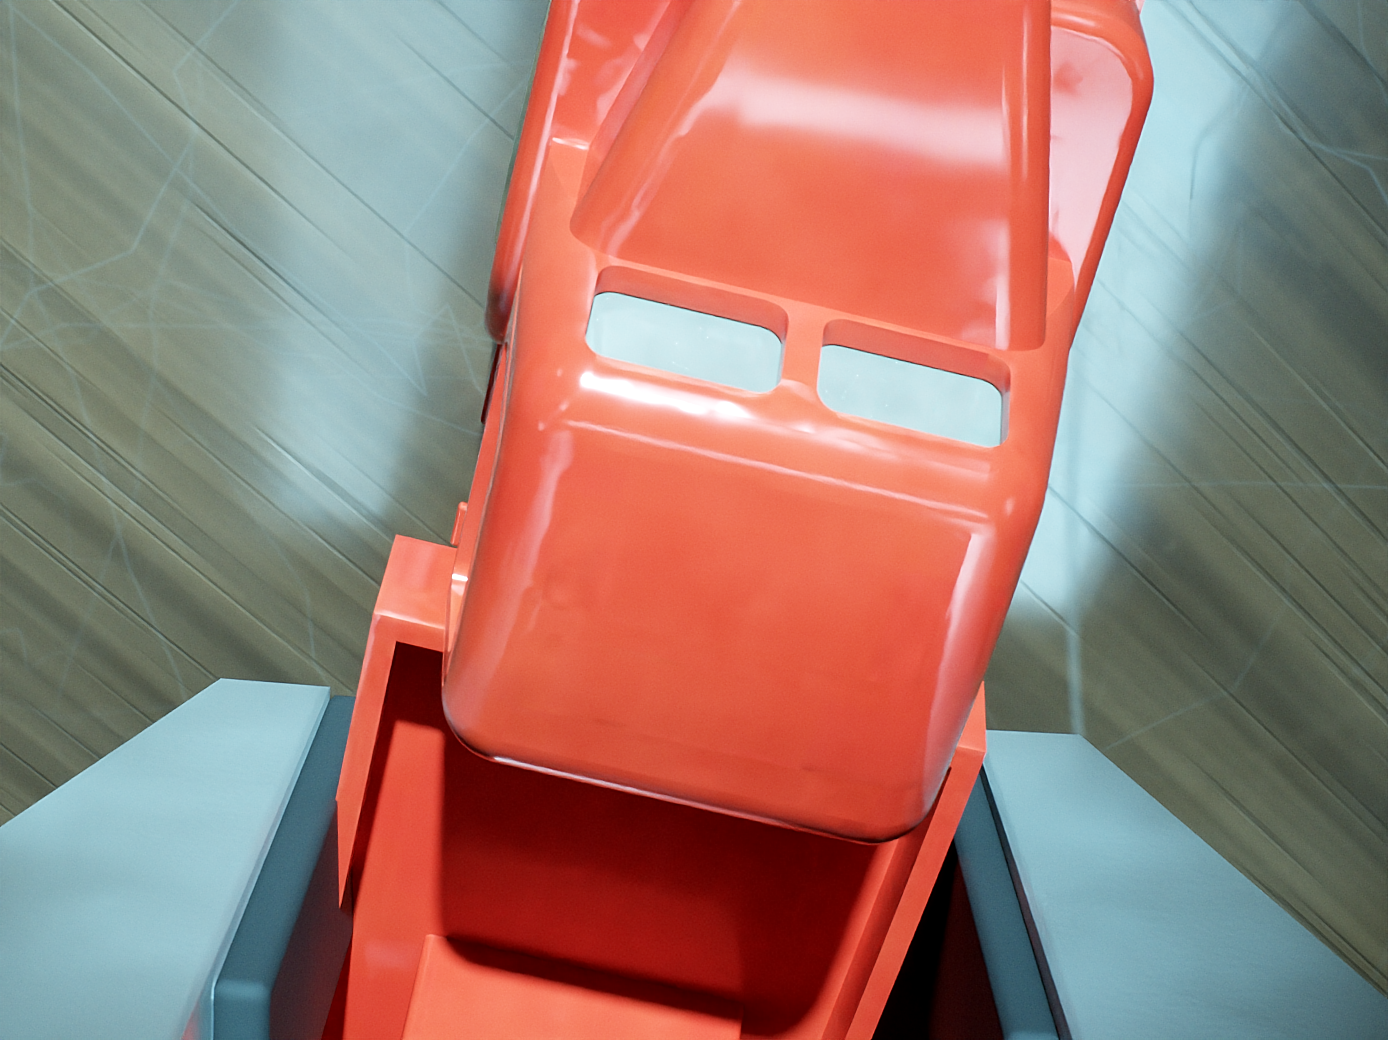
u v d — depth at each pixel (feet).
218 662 0.421
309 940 0.327
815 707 0.288
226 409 0.396
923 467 0.276
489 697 0.294
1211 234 0.363
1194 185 0.360
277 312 0.386
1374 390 0.373
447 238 0.377
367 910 0.380
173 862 0.318
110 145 0.375
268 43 0.364
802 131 0.281
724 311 0.289
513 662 0.289
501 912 0.377
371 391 0.391
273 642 0.417
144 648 0.421
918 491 0.276
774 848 0.366
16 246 0.385
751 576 0.281
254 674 0.421
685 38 0.281
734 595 0.282
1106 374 0.377
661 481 0.277
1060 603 0.398
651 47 0.297
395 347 0.387
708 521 0.278
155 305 0.388
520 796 0.365
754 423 0.276
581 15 0.302
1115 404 0.379
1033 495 0.279
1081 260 0.310
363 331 0.386
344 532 0.405
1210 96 0.353
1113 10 0.300
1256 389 0.375
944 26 0.278
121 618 0.418
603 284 0.288
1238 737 0.407
